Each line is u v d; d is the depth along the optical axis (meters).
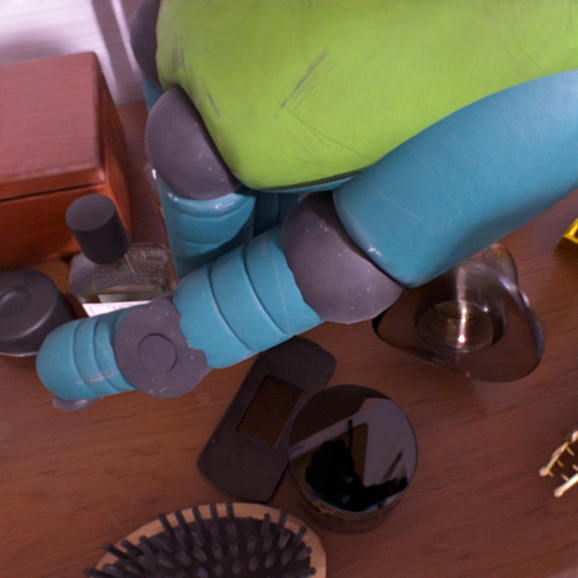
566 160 0.067
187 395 0.322
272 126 0.069
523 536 0.274
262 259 0.086
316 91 0.065
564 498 0.283
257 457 0.294
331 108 0.066
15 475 0.299
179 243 0.098
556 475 0.290
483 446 0.300
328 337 0.341
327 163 0.072
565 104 0.063
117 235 0.264
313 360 0.325
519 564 0.267
